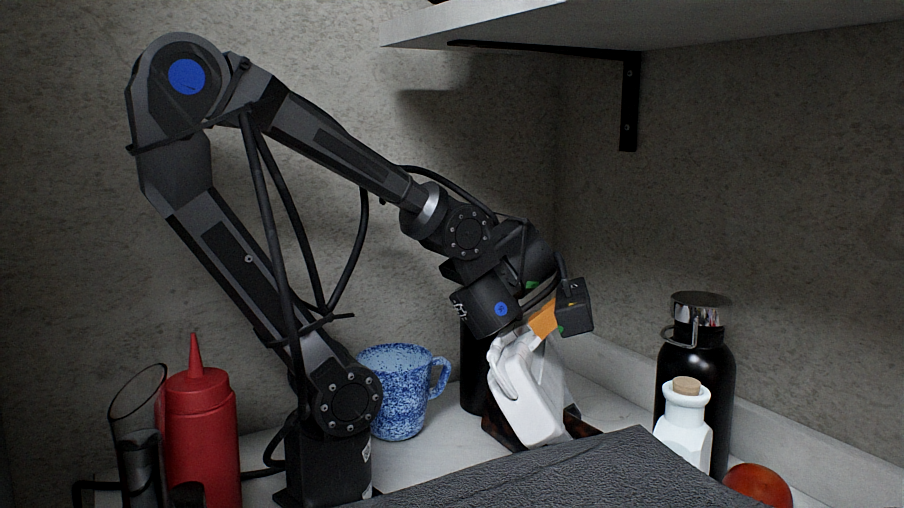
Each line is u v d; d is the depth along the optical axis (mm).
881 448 541
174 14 612
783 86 586
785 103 586
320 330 502
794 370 604
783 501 488
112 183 609
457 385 826
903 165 505
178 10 613
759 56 604
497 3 473
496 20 487
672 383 554
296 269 719
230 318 690
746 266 639
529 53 749
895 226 515
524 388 517
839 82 542
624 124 758
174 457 430
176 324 662
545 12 450
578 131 840
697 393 533
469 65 791
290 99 466
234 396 453
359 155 502
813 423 592
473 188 825
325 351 496
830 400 576
